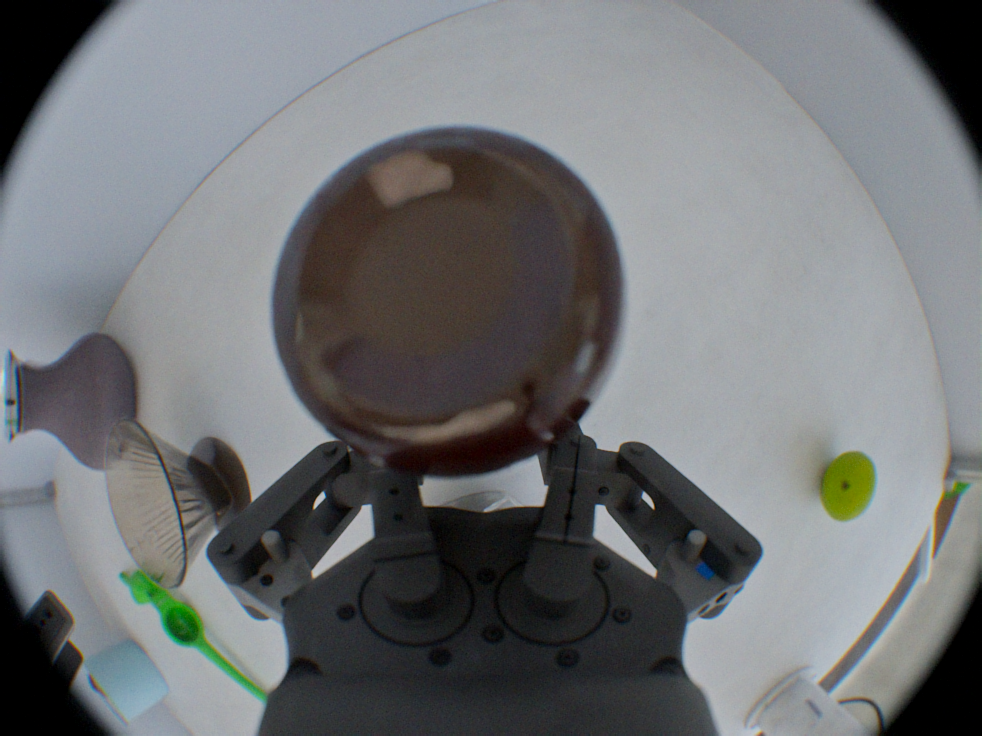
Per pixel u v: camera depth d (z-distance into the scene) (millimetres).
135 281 289
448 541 74
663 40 281
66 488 280
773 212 256
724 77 273
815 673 192
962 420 170
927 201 142
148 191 232
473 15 295
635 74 275
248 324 271
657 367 251
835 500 191
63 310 200
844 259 248
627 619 53
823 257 250
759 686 211
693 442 245
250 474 260
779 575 227
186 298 279
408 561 59
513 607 58
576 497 80
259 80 234
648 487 92
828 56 152
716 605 65
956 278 137
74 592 209
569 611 53
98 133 111
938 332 209
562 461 102
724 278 254
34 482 216
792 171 259
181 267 283
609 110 272
